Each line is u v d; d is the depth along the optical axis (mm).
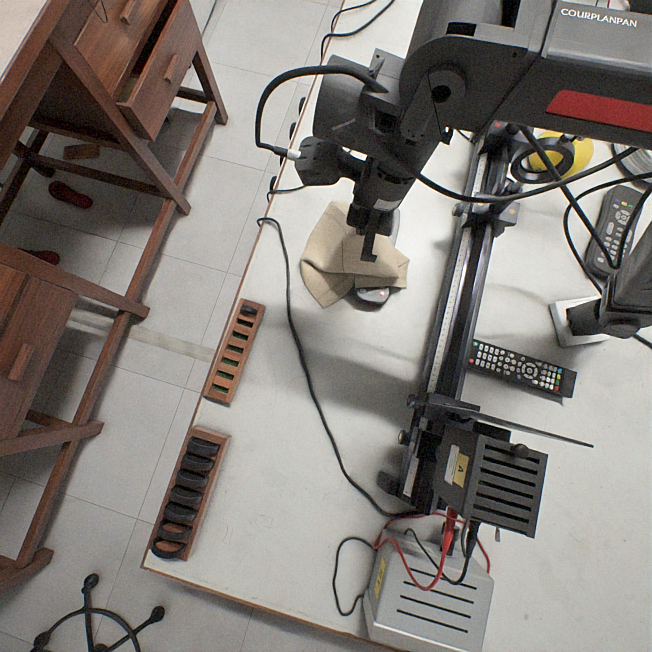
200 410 539
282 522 507
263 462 524
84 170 1450
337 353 559
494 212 497
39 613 1234
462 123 225
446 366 490
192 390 1408
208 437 507
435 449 432
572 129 210
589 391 548
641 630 478
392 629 410
